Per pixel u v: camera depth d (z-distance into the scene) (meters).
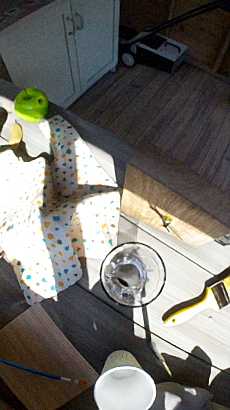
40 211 0.339
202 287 0.370
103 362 0.323
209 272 0.382
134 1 1.646
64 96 1.410
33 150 0.460
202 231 0.312
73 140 0.449
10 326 0.334
